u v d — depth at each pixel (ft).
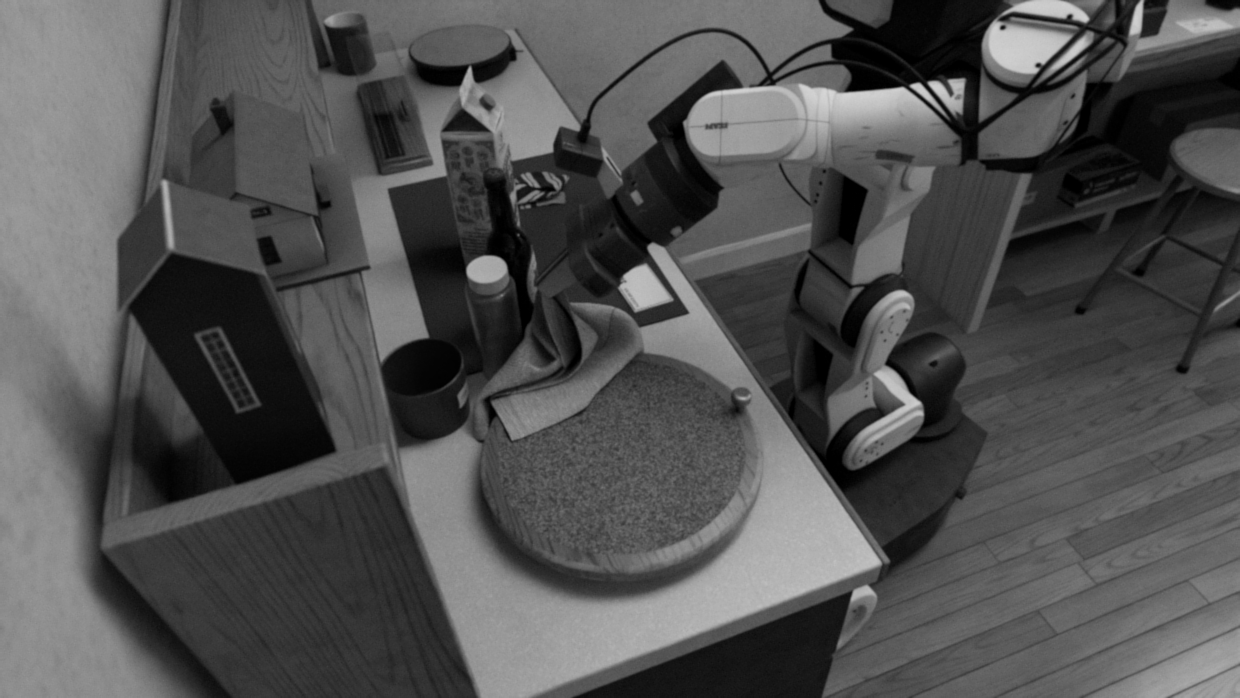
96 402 1.642
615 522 2.508
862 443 5.123
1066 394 6.728
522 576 2.515
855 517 2.620
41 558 1.281
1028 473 6.161
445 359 3.012
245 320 1.432
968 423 5.823
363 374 1.882
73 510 1.425
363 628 1.779
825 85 7.115
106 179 2.075
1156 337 7.175
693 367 2.990
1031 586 5.480
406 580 1.721
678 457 2.684
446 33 5.289
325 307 2.066
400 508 1.567
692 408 2.841
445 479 2.803
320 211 2.363
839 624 2.802
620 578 2.404
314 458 1.701
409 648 1.894
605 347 3.157
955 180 6.894
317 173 2.521
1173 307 7.451
